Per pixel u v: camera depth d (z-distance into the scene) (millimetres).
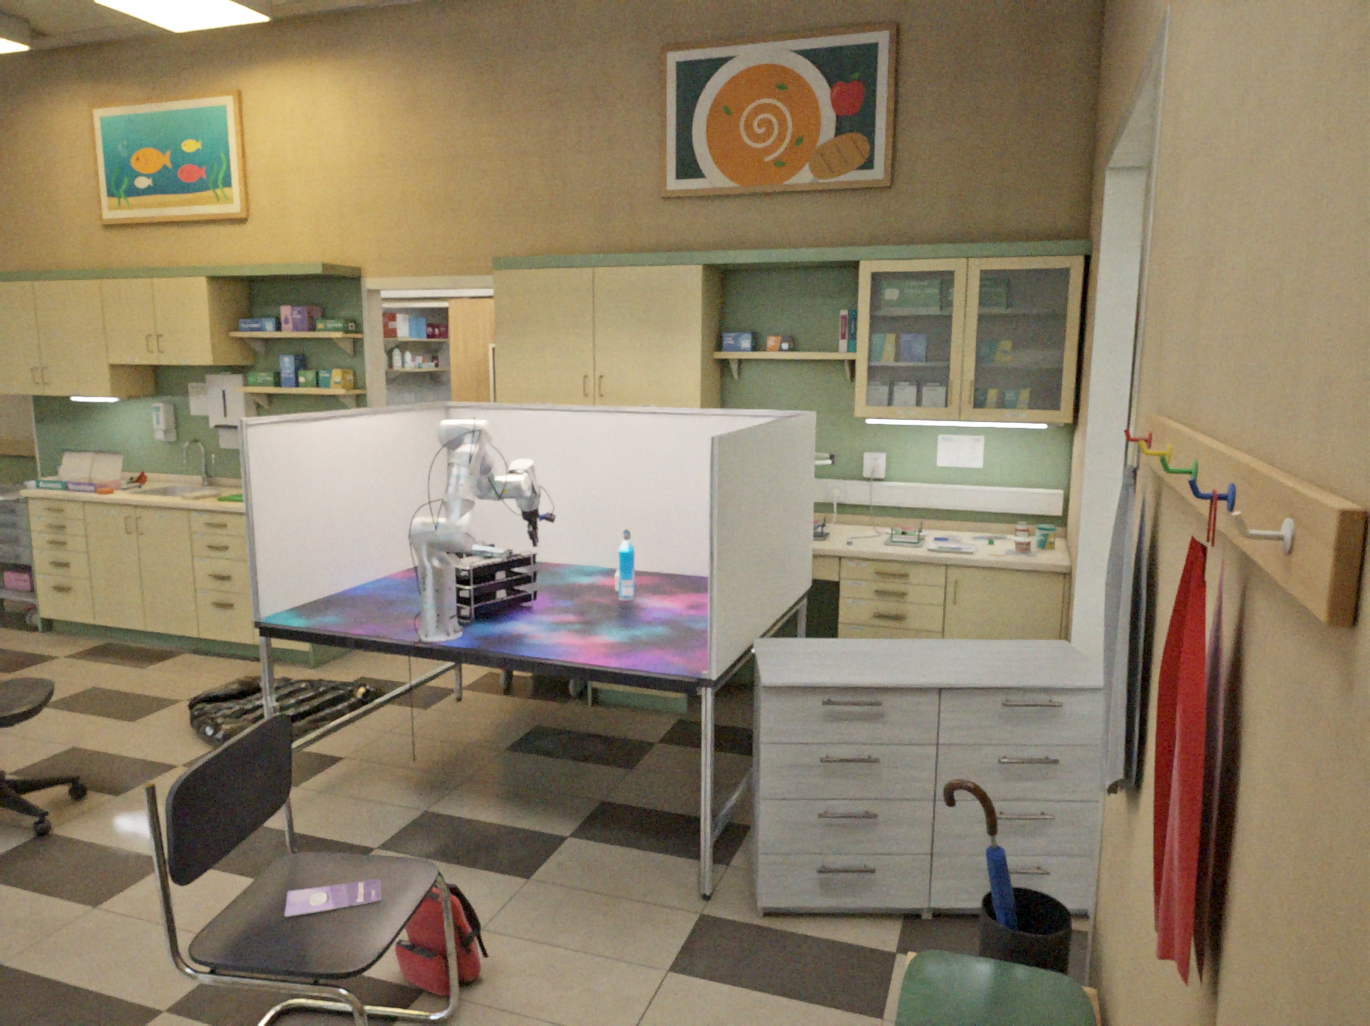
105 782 3966
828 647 3209
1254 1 1189
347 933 2159
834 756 2935
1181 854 1063
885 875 3000
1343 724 725
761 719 2916
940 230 4512
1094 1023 1919
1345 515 703
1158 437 1625
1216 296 1312
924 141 4474
